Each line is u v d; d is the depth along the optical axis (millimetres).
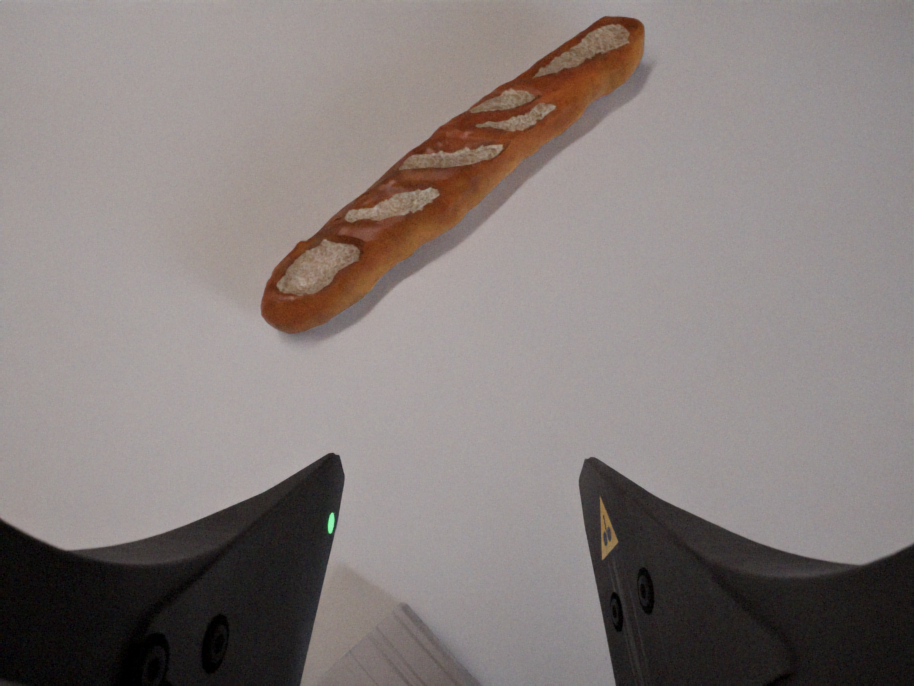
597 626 220
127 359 270
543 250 271
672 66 299
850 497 226
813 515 226
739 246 265
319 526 127
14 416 266
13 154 319
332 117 304
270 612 97
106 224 296
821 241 262
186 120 313
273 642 98
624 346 254
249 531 89
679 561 83
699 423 242
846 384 241
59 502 251
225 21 335
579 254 269
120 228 294
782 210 269
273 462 250
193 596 69
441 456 246
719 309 256
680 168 280
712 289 259
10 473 257
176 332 273
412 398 254
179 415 260
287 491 110
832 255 260
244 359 266
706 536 86
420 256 275
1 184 313
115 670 53
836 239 262
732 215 270
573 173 283
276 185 294
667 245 267
